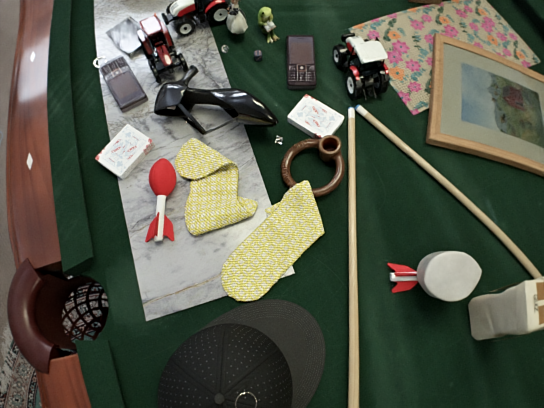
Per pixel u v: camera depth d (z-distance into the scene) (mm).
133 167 685
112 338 589
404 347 584
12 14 1910
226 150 701
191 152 686
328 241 643
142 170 687
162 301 607
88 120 728
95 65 769
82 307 1339
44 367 527
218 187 661
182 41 791
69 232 606
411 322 597
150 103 737
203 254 633
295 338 586
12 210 627
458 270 517
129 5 835
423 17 820
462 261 518
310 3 833
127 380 568
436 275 522
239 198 663
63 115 685
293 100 742
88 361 537
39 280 579
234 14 733
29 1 817
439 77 736
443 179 667
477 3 855
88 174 688
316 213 640
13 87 727
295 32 802
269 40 789
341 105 738
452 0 850
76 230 608
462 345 583
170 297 609
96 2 846
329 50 785
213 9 763
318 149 681
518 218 657
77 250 596
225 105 720
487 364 570
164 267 626
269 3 833
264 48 787
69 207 621
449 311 602
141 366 575
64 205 622
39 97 702
